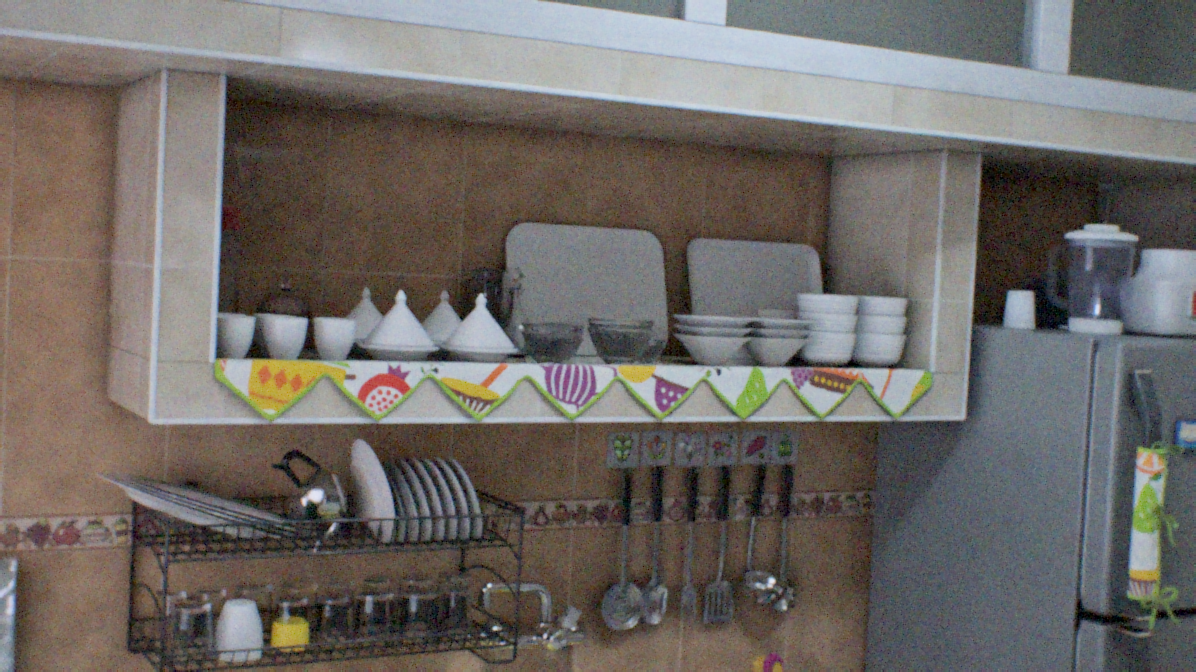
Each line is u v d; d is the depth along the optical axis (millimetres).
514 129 2725
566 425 2811
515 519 2773
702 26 2256
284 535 2451
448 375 2321
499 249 2726
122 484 2332
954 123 2493
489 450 2741
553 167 2766
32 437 2371
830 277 3052
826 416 2667
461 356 2386
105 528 2431
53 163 2360
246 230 2509
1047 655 2652
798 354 2769
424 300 2664
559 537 2819
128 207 2298
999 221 3276
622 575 2851
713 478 2971
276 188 2528
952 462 2877
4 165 2327
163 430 2465
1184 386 2599
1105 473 2546
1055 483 2645
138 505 2404
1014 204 3293
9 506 2361
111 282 2401
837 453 3109
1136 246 3308
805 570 3090
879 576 3058
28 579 2381
